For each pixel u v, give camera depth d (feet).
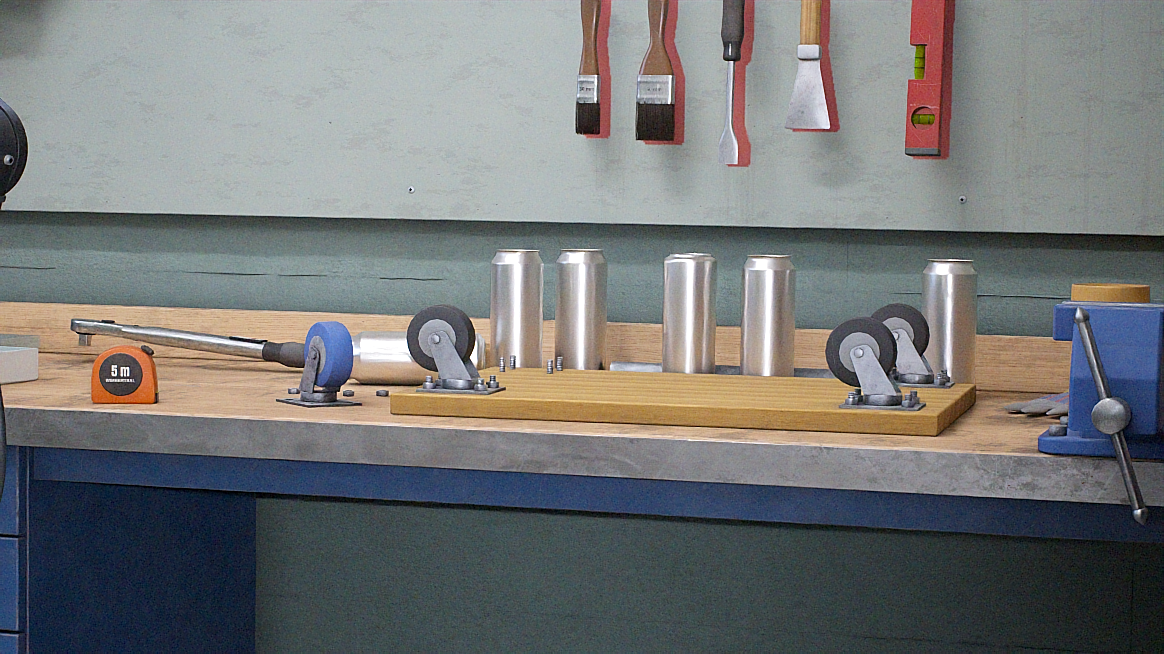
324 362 9.433
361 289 11.461
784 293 10.216
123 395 9.442
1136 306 7.993
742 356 10.287
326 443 9.004
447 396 9.145
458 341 9.261
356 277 11.465
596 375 10.087
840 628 10.885
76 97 11.704
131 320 11.695
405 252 11.386
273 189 11.434
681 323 10.312
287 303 11.574
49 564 9.737
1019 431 8.935
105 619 10.182
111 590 10.223
